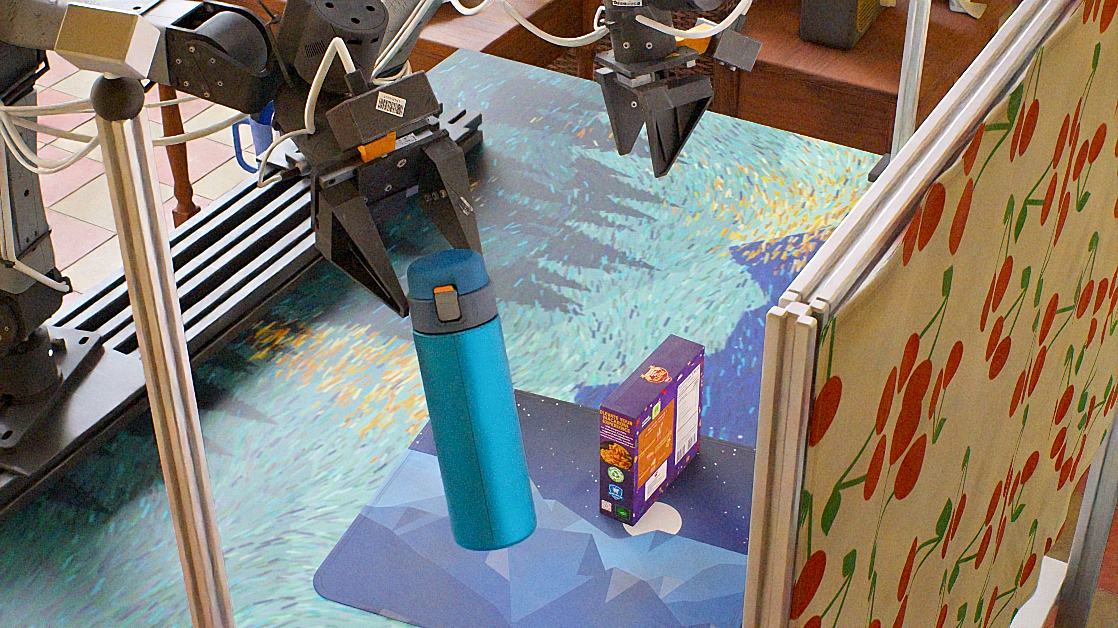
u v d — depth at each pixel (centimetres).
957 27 280.9
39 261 153.2
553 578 148.8
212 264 183.8
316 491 158.8
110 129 87.8
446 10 264.3
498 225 197.6
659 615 145.0
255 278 181.5
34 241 151.8
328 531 154.2
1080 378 138.7
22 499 156.3
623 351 176.8
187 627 144.3
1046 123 92.6
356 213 120.0
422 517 155.5
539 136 215.3
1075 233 113.7
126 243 91.7
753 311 182.7
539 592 147.4
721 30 160.9
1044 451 128.1
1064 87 93.2
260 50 129.5
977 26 281.2
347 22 121.2
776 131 215.9
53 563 150.9
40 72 144.1
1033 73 86.7
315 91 119.5
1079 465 156.6
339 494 158.4
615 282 187.6
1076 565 222.2
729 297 185.0
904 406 83.4
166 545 152.8
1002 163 85.1
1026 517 131.0
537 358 175.9
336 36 120.9
